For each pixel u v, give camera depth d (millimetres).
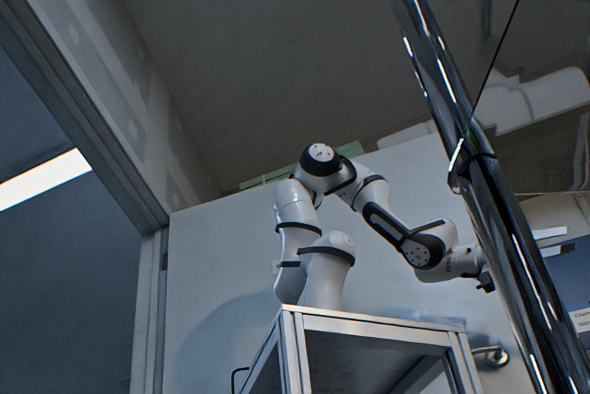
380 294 1756
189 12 2528
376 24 2573
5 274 4099
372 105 2926
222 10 2520
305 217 1397
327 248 1290
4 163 3245
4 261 3976
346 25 2577
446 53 365
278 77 2793
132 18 2546
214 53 2689
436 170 1925
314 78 2798
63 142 3122
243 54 2693
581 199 2317
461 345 1038
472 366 1012
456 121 330
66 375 5390
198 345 1929
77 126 1997
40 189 3304
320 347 1098
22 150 3167
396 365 1158
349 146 2529
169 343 1984
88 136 2033
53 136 3088
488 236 288
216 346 1897
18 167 3252
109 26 2251
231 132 3066
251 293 1959
